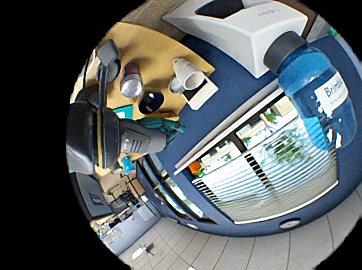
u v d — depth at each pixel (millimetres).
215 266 455
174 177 1024
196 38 448
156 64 183
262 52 181
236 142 680
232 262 500
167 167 1022
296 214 548
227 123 568
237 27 105
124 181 1938
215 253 801
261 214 742
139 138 78
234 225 930
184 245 1174
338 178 311
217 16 136
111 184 1151
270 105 521
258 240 794
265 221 714
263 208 743
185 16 107
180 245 1181
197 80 267
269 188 670
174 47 168
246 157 683
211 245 1056
